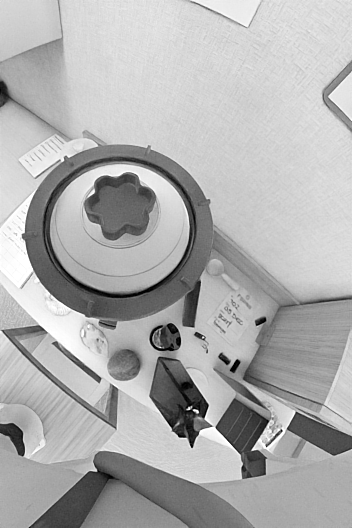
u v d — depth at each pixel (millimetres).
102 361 397
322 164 213
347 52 103
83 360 387
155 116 316
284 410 464
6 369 438
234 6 120
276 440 413
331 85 135
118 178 128
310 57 128
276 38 131
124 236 151
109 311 128
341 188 217
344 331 292
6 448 263
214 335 474
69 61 286
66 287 125
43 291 401
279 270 449
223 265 528
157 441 1056
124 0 155
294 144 219
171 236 161
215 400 431
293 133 208
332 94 141
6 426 315
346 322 300
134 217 133
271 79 171
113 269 143
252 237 425
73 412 459
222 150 300
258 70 170
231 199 377
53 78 348
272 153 251
